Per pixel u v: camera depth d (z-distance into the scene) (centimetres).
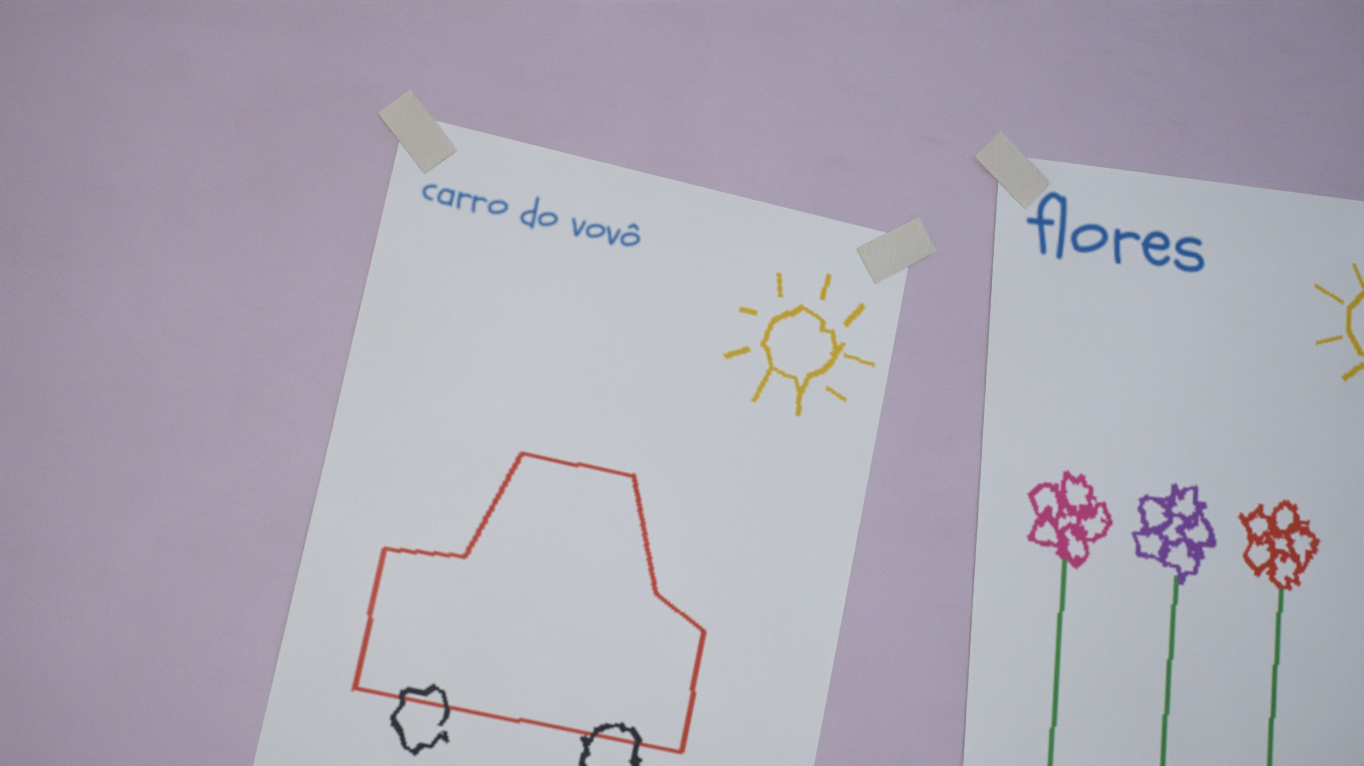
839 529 79.2
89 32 76.3
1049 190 82.7
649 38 80.4
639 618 77.3
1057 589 80.6
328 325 76.6
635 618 77.3
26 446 74.0
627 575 77.4
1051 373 81.7
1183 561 81.7
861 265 80.7
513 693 76.0
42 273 74.9
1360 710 82.3
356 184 77.5
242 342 75.9
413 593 75.8
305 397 76.1
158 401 75.1
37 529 73.7
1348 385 84.1
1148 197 83.4
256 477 75.4
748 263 79.9
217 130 76.8
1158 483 81.9
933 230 81.6
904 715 78.9
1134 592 81.2
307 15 78.0
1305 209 84.7
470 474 76.8
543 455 77.4
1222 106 84.7
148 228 75.8
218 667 74.3
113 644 73.7
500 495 76.9
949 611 79.7
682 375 78.8
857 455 79.7
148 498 74.6
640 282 79.0
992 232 82.1
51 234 75.1
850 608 79.0
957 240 81.8
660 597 77.5
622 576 77.4
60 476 74.1
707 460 78.6
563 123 79.3
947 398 80.8
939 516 80.2
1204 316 83.2
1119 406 82.0
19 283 74.7
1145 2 84.7
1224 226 83.9
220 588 74.6
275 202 76.8
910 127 82.0
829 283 80.4
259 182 76.8
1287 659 82.0
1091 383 81.9
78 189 75.5
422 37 78.7
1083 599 80.7
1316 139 85.3
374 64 78.2
